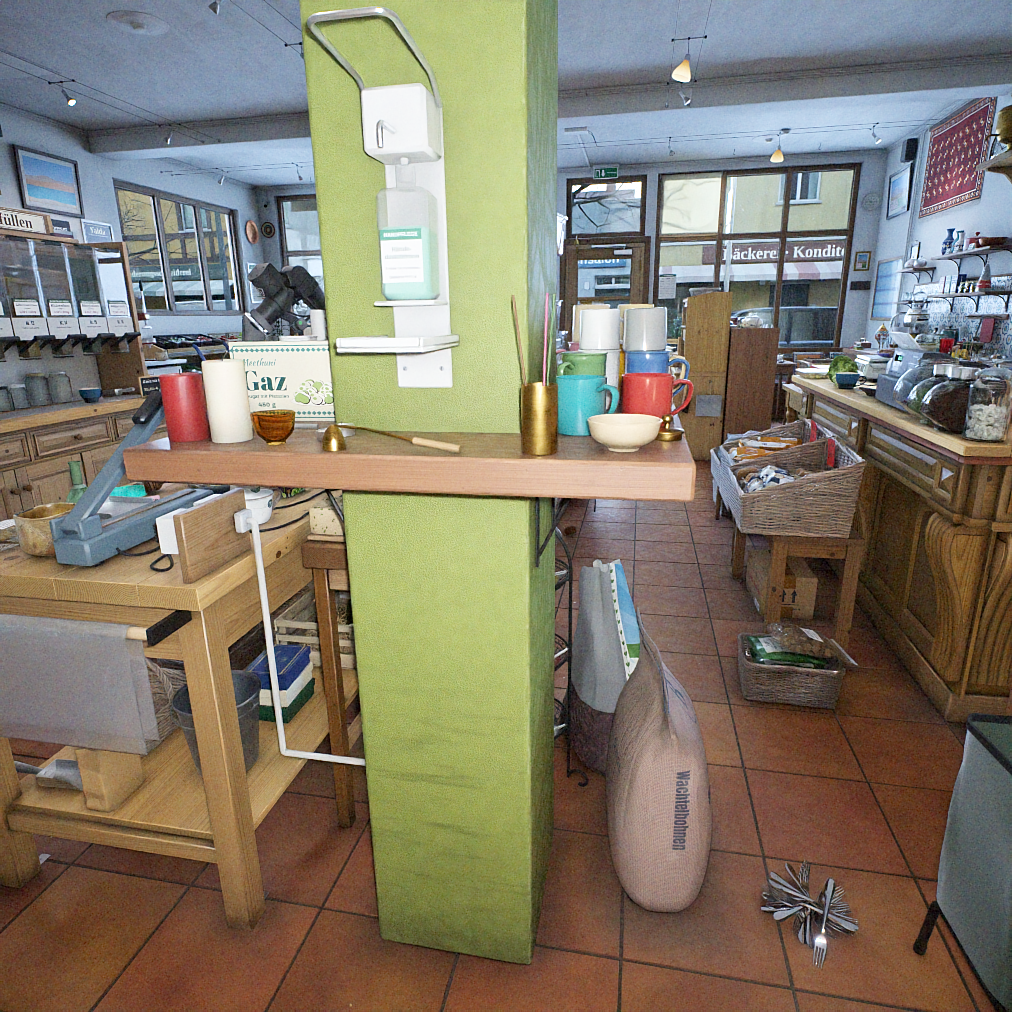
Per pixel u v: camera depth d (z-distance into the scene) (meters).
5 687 2.405
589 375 1.034
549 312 1.211
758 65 4.902
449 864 1.302
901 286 6.895
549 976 1.319
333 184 0.987
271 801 1.503
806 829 1.683
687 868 1.404
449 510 1.095
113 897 1.517
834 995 1.276
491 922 1.322
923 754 1.959
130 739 1.528
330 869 1.585
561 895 1.503
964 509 1.910
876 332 7.014
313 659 2.075
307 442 0.981
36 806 1.498
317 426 1.062
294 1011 1.260
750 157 7.769
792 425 3.094
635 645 1.791
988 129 5.300
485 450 0.900
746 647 2.416
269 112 5.813
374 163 0.967
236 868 1.382
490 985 1.303
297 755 1.450
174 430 0.997
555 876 1.554
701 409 5.807
